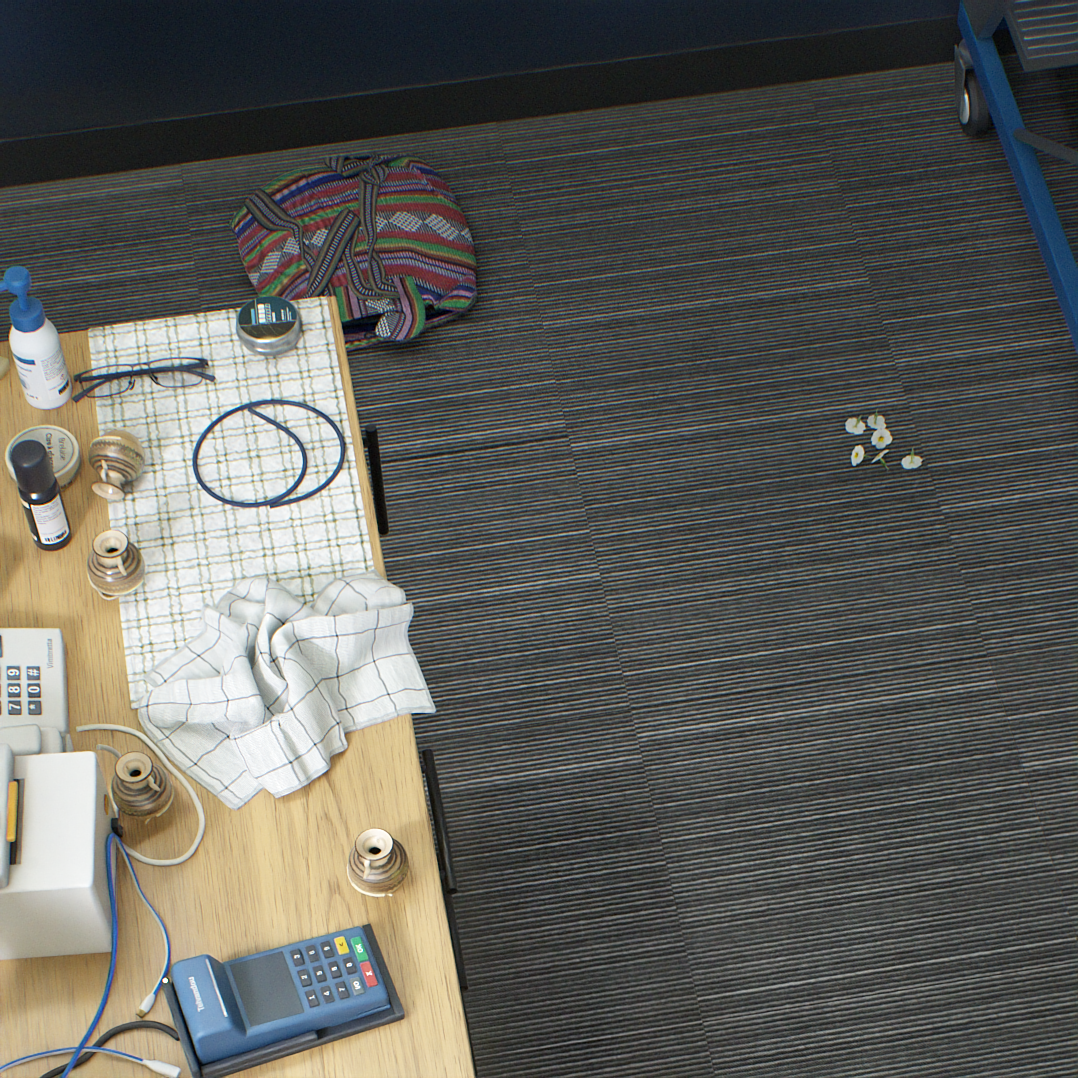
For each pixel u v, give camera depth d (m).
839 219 4.060
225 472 2.622
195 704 2.453
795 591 3.705
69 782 2.298
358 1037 2.307
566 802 3.533
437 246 3.963
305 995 2.281
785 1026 3.361
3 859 2.235
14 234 4.060
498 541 3.754
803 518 3.770
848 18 4.126
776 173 4.110
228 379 2.682
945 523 3.764
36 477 2.484
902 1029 3.357
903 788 3.539
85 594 2.551
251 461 2.629
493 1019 3.370
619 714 3.603
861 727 3.589
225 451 2.635
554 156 4.133
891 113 4.173
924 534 3.753
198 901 2.377
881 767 3.556
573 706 3.611
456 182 4.107
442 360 3.925
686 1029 3.360
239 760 2.448
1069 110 4.173
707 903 3.452
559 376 3.907
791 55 4.160
